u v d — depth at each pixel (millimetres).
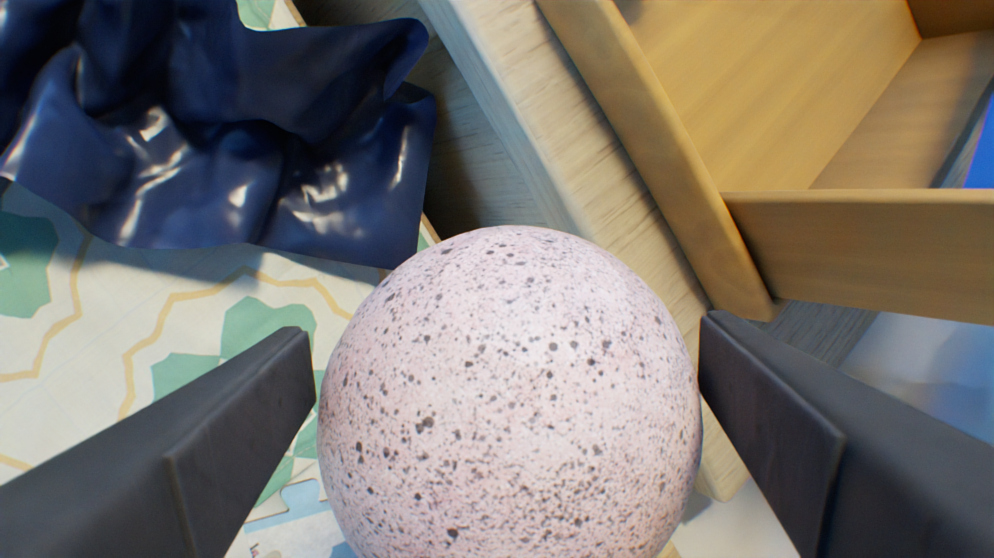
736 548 251
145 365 222
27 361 202
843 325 271
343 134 240
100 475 51
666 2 203
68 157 179
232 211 207
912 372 272
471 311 79
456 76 223
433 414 76
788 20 231
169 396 71
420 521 78
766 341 82
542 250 85
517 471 74
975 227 131
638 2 198
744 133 223
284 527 246
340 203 240
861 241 164
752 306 212
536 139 196
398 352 80
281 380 88
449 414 75
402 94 224
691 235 212
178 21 191
